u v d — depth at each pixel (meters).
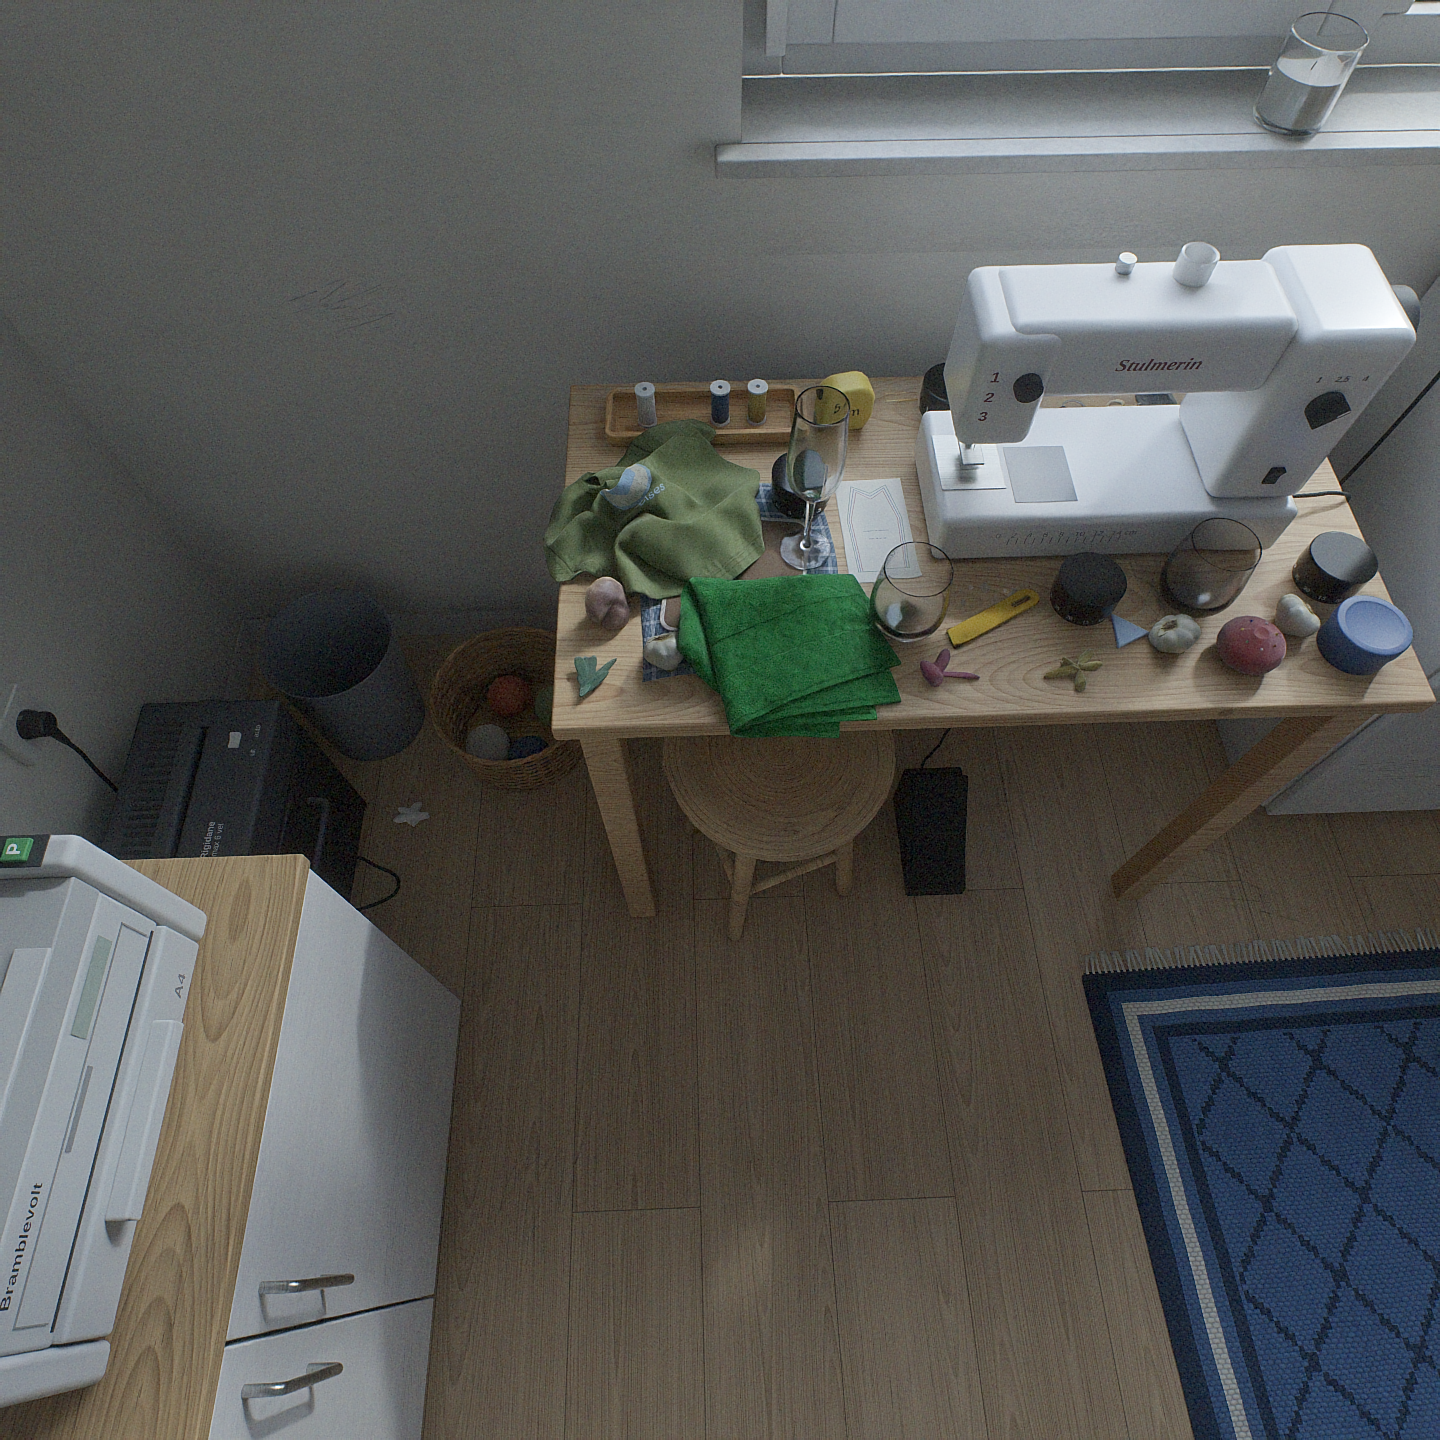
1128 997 1.574
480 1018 1.560
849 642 1.003
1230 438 0.970
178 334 1.267
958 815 1.598
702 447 1.135
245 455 1.464
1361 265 0.884
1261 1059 1.528
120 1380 0.733
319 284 1.208
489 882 1.670
